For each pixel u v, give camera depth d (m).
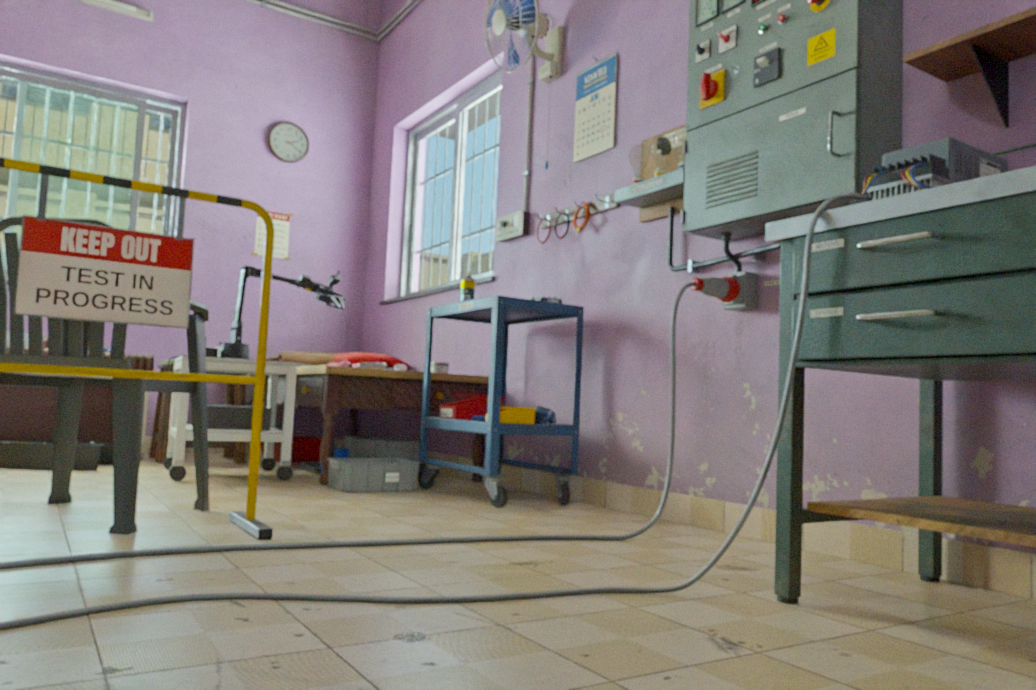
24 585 1.479
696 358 2.691
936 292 1.365
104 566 1.665
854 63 2.015
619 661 1.187
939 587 1.826
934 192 1.374
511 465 3.643
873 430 2.113
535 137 3.687
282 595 1.455
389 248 5.140
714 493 2.575
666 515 2.744
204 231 4.868
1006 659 1.285
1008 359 1.273
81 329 2.100
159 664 1.087
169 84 4.791
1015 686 1.153
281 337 5.102
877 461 2.096
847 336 1.507
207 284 4.866
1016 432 1.810
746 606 1.563
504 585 1.653
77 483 3.057
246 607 1.395
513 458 3.633
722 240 2.482
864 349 1.474
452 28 4.552
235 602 1.425
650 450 2.851
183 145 4.915
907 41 2.117
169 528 2.155
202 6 4.913
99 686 0.997
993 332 1.279
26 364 1.912
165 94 4.805
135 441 2.099
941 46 1.826
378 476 3.217
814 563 2.059
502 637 1.283
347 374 3.428
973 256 1.316
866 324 1.474
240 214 4.990
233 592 1.496
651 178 2.735
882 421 2.093
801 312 1.562
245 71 5.042
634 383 2.954
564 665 1.158
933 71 1.948
